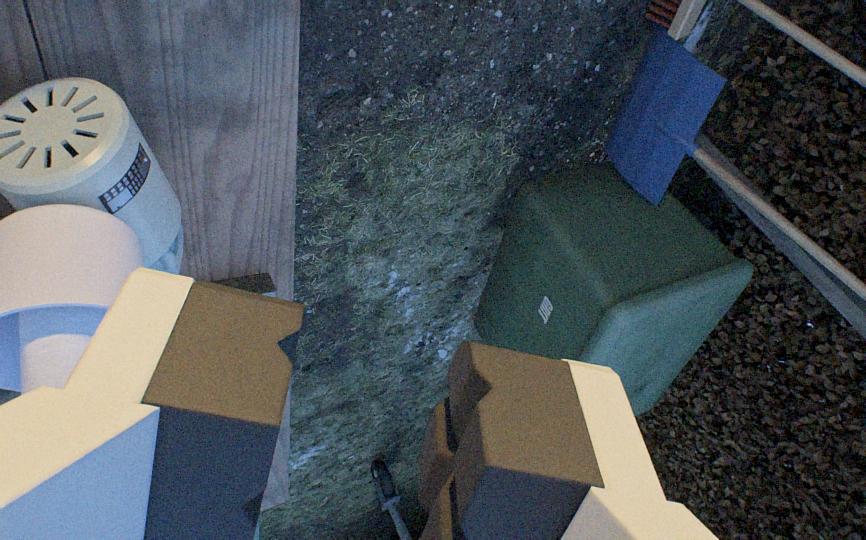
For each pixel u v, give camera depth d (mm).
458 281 2483
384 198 1972
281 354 57
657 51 1939
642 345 2057
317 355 2422
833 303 1856
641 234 2125
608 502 53
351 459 3212
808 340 2367
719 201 2959
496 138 2000
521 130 2024
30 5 443
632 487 55
